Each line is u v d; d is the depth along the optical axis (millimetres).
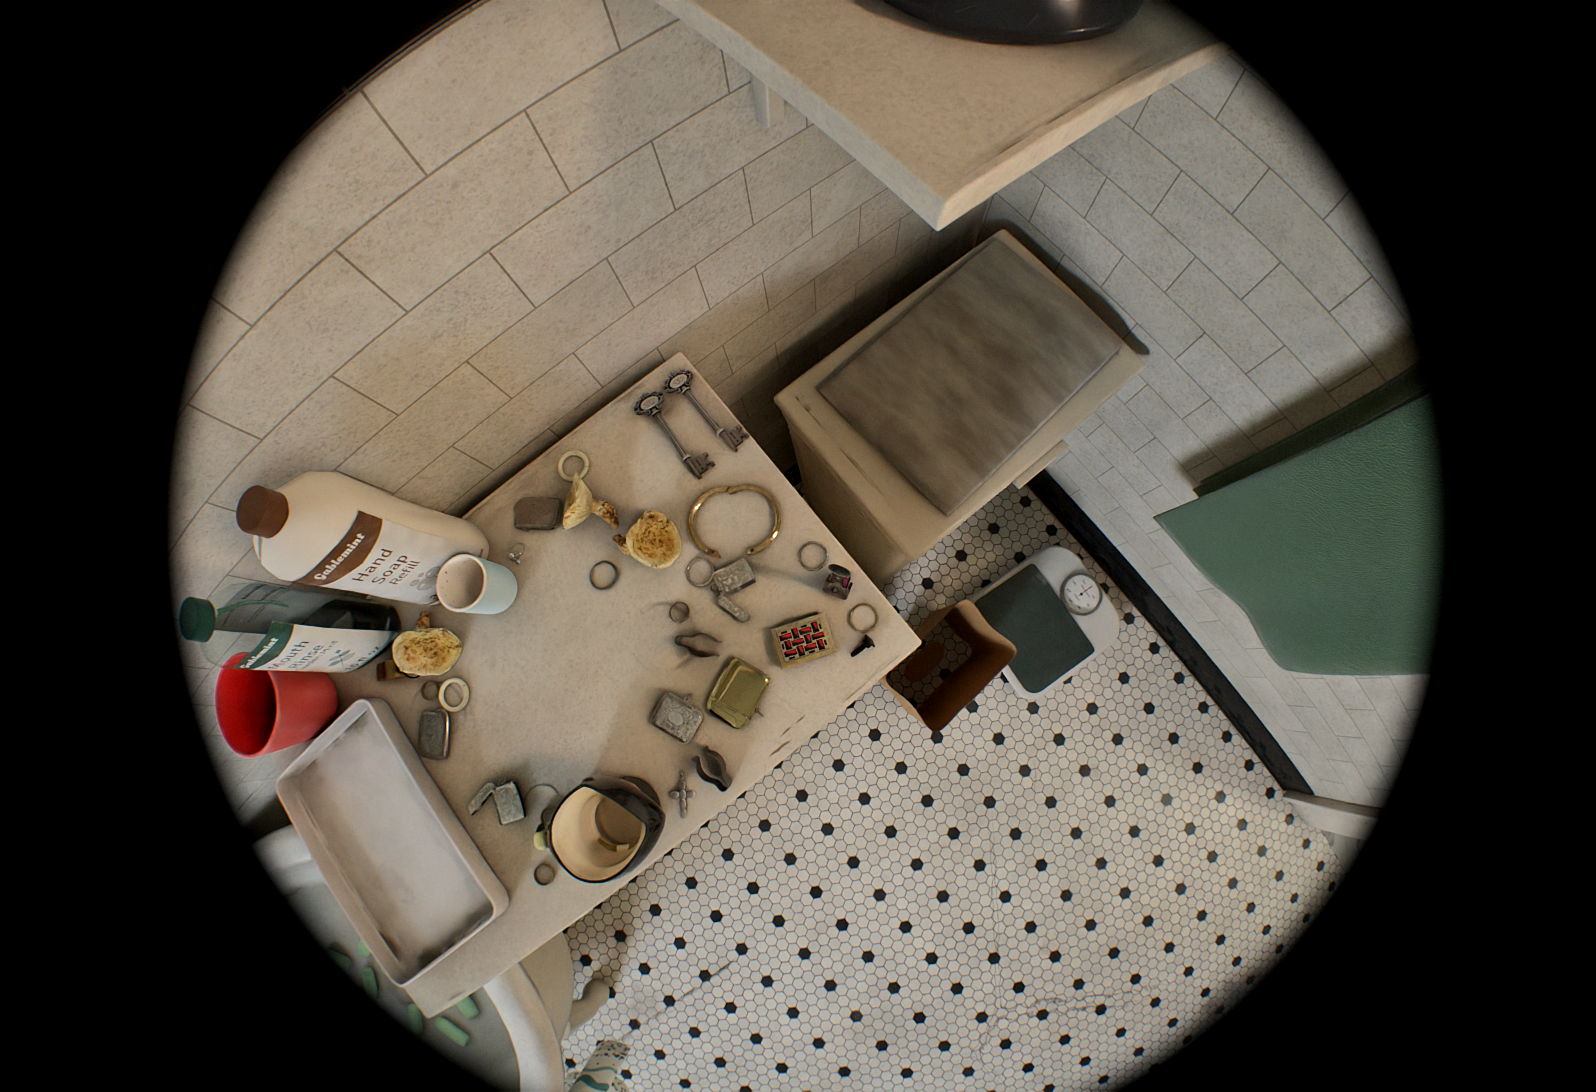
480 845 511
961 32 244
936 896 1190
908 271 901
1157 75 244
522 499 579
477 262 399
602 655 547
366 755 530
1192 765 1222
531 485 590
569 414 626
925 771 1252
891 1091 1091
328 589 561
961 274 820
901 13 255
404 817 515
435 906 494
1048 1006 1120
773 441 1112
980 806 1229
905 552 742
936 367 787
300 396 375
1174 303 711
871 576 1244
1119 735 1247
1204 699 1253
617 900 1214
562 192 401
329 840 510
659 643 548
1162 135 564
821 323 851
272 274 292
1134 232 690
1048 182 751
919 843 1218
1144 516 1080
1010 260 821
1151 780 1220
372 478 492
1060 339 781
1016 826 1215
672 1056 1128
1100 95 238
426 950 484
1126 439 982
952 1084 1088
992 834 1214
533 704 540
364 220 314
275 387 353
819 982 1158
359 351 385
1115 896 1168
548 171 379
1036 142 232
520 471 595
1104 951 1141
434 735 528
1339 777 979
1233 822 1186
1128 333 817
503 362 499
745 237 583
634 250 498
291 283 307
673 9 282
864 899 1196
